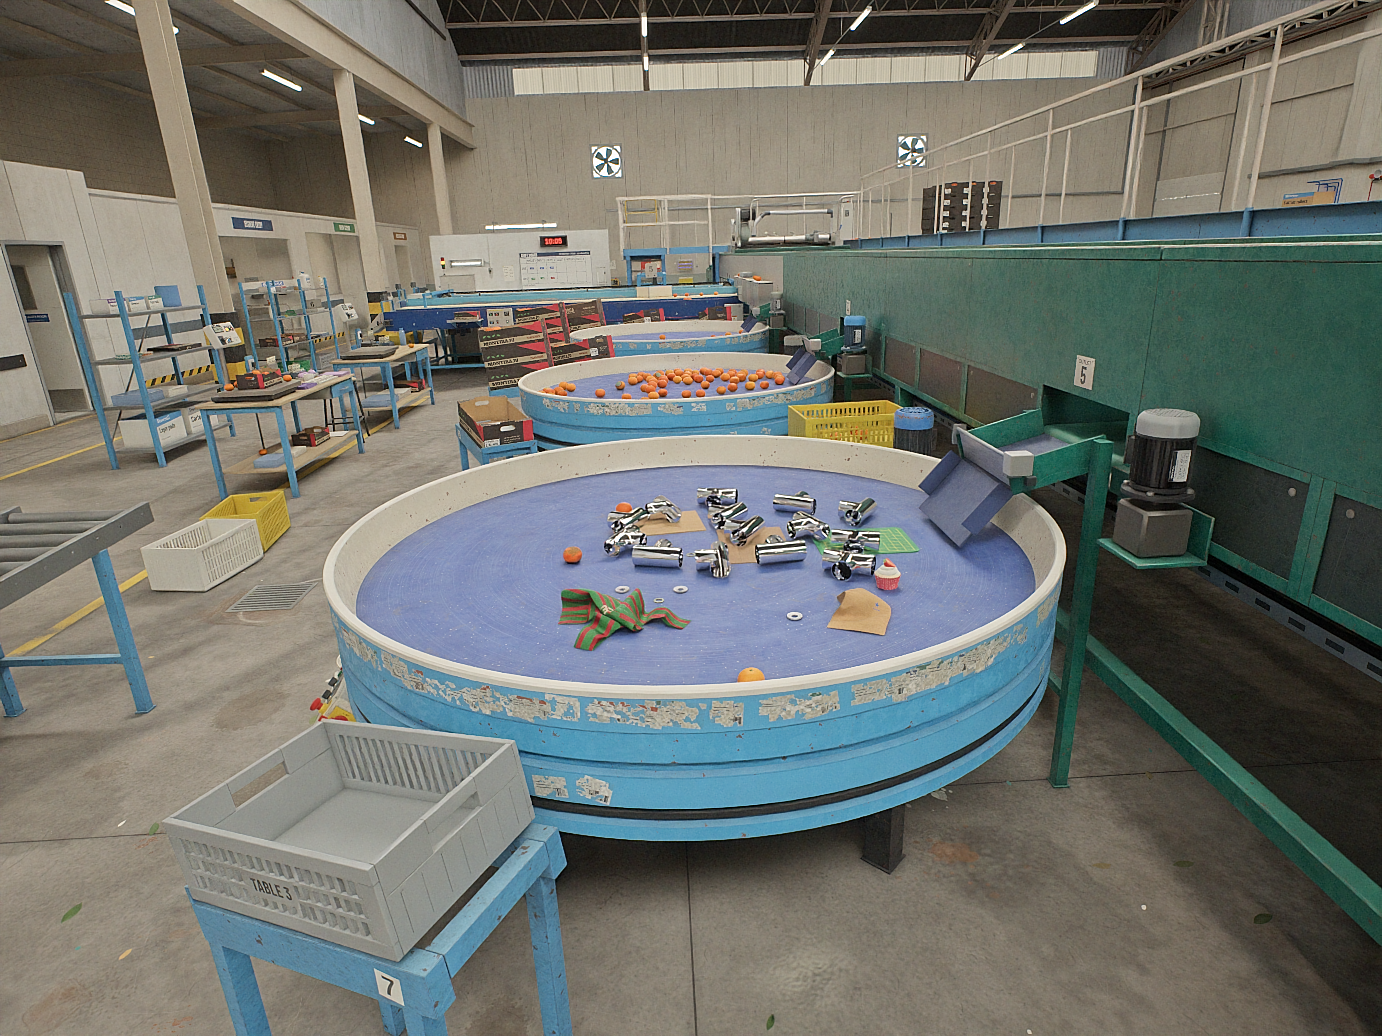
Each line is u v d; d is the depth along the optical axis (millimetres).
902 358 4094
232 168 21542
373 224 14632
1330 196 4478
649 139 23831
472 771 1419
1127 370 2120
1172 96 6036
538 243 15895
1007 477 2189
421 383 9479
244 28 13002
